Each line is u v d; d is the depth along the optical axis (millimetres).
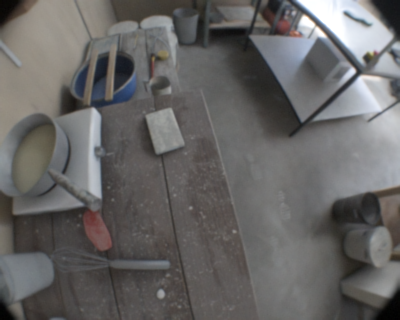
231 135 1386
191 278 311
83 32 863
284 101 1535
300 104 1251
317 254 1077
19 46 372
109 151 397
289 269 1046
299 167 1310
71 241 323
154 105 448
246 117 1451
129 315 277
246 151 1342
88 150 334
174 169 387
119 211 352
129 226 342
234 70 1648
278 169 1299
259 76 1635
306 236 1125
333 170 1310
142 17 1772
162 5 1677
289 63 1424
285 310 940
